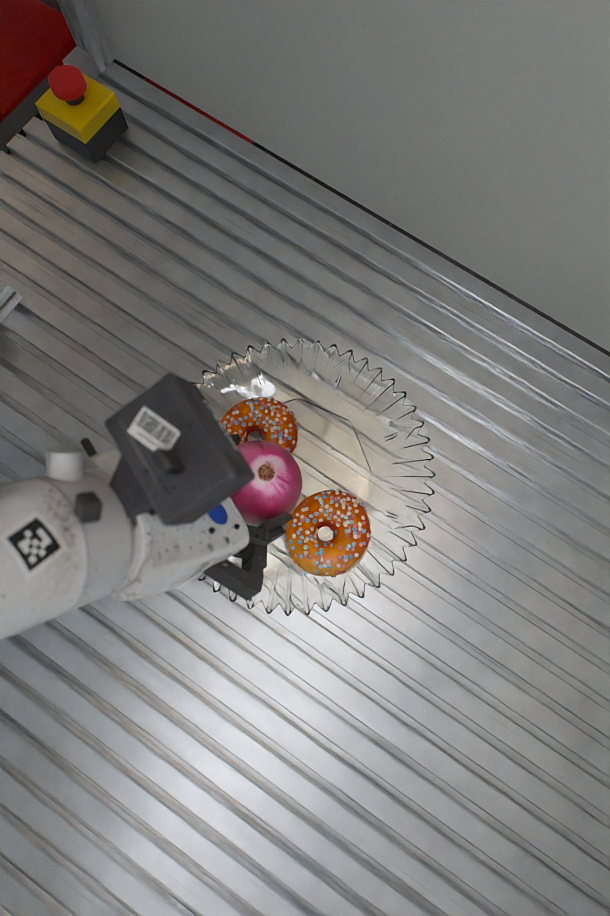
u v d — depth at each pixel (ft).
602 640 1.779
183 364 1.969
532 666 1.756
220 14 1.725
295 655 1.749
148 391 0.866
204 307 2.065
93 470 0.998
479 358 2.020
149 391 0.865
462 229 1.914
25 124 2.203
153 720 1.697
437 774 1.678
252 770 1.705
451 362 1.992
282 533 1.392
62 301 2.035
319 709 1.714
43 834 1.620
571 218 1.600
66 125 2.006
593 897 1.645
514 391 1.971
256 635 1.761
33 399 1.928
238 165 2.167
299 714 1.709
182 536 1.051
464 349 2.028
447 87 1.472
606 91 1.242
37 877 1.594
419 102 1.566
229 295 2.039
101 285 2.035
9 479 1.865
